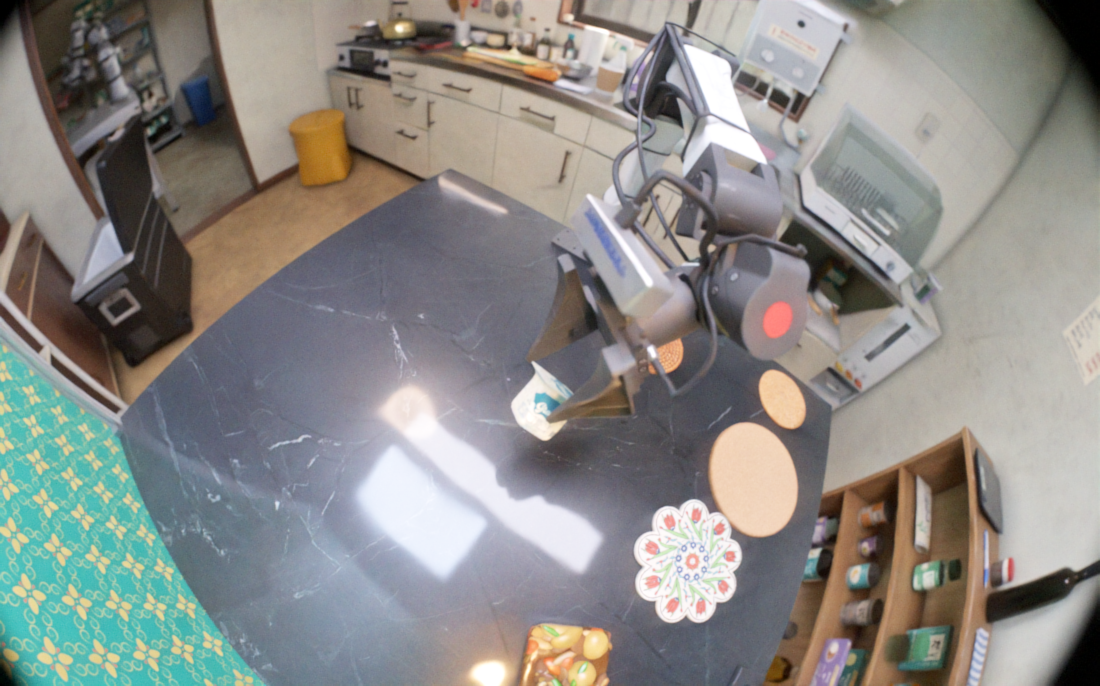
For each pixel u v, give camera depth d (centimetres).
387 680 27.5
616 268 19.5
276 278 56.0
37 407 14.2
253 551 32.1
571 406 28.6
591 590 37.8
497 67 120.4
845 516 73.6
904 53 53.2
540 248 70.4
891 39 53.4
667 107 37.1
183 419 38.3
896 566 45.0
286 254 148.9
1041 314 30.1
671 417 53.5
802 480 50.0
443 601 34.6
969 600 20.0
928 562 44.7
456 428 47.3
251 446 39.5
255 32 103.4
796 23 68.8
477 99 129.6
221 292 130.1
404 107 153.1
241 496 35.4
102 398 72.4
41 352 39.1
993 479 33.2
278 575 31.4
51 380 18.8
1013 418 35.7
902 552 46.8
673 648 33.8
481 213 74.1
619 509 44.3
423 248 65.4
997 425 41.4
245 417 41.5
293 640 27.3
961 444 44.4
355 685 26.1
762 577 40.0
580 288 29.2
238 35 96.6
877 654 33.1
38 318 41.2
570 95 107.6
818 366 118.3
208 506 33.1
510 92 119.7
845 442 116.1
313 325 52.1
